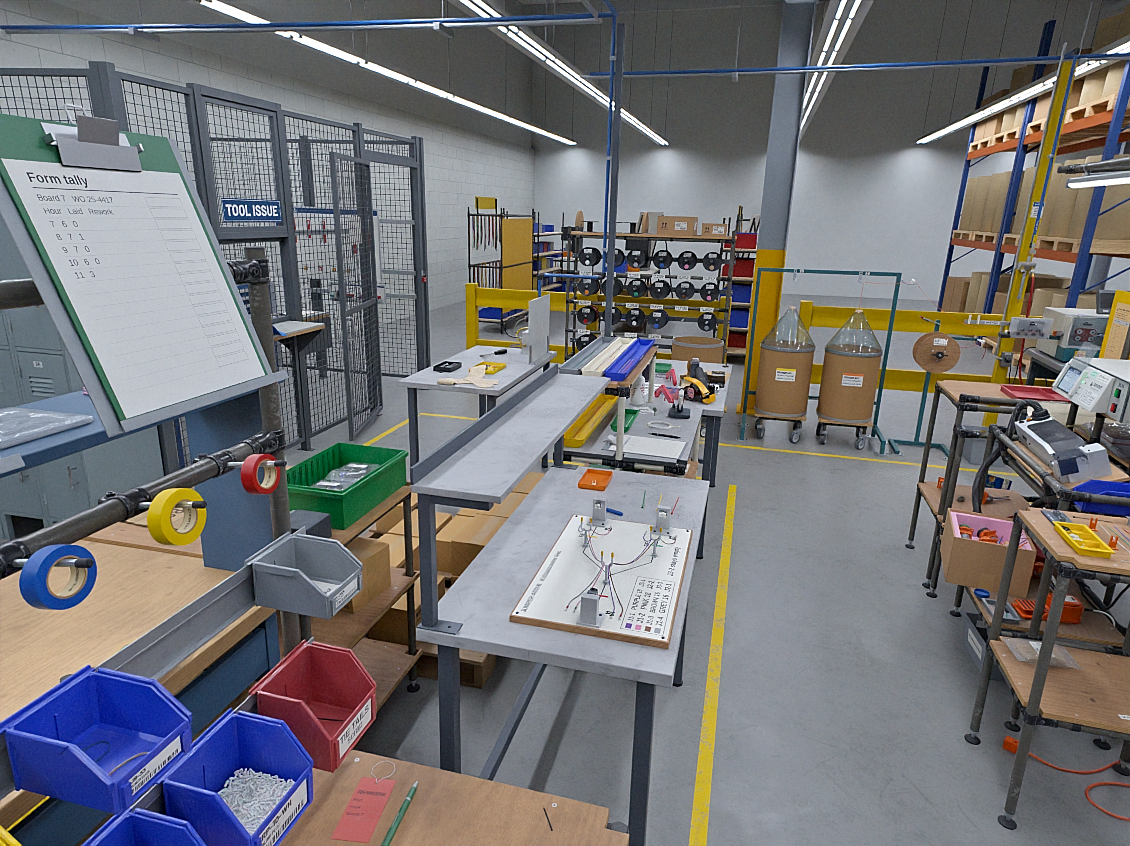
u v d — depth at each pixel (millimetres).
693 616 3324
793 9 5873
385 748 2477
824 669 2971
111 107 3584
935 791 2373
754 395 6785
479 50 14074
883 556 3973
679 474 2750
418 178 6707
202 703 1671
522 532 2180
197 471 963
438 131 12482
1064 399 3450
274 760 1063
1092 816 2310
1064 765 2513
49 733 777
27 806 1222
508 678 2853
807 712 2714
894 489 4954
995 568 2804
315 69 9159
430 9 11980
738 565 3818
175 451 4168
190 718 803
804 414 5890
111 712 824
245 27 4878
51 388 3564
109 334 747
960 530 3016
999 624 2460
